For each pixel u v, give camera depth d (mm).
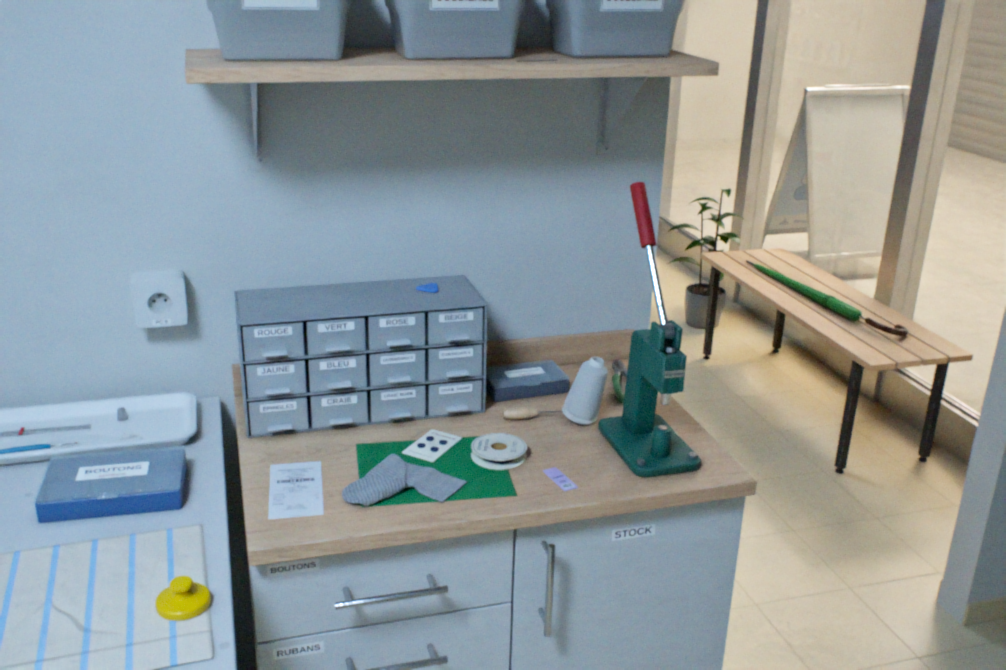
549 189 1891
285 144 1723
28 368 1741
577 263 1966
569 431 1747
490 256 1908
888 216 3774
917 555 2990
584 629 1654
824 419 3813
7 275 1674
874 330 3471
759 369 4234
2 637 1210
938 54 3462
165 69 1625
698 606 1707
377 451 1662
